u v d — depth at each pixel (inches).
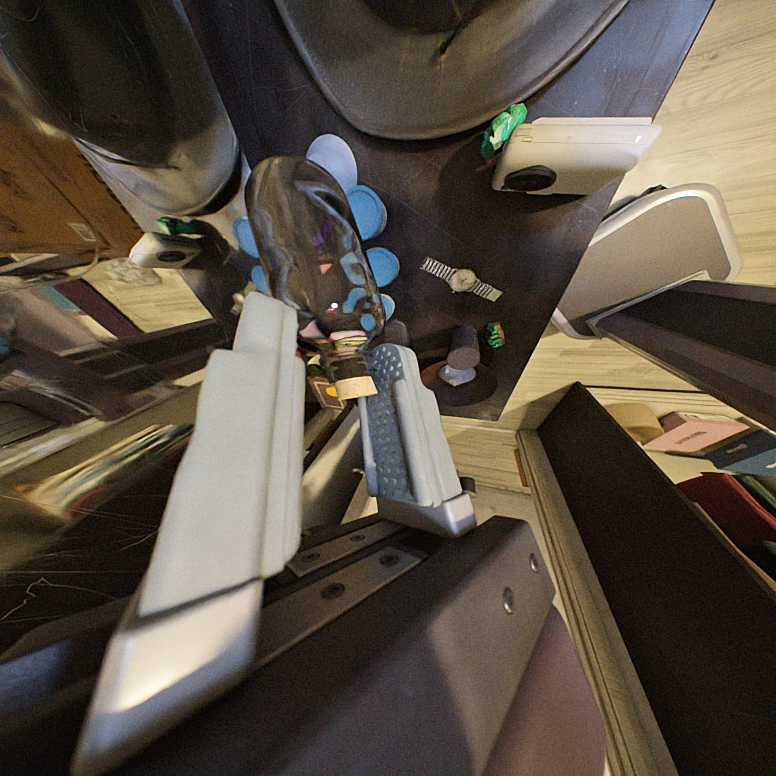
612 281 25.63
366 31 7.60
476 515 91.21
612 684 25.25
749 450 37.00
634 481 29.57
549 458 52.45
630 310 25.78
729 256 21.67
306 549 2.10
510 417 60.87
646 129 6.53
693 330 18.67
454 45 7.38
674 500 24.41
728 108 20.10
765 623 16.89
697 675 20.35
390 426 2.74
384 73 8.26
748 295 17.87
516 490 96.83
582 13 6.58
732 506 27.56
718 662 19.11
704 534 21.36
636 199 23.88
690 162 22.77
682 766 20.44
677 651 22.11
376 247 12.16
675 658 22.19
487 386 18.38
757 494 27.01
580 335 31.29
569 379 46.48
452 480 2.32
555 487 47.06
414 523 2.30
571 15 6.65
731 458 39.19
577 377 45.59
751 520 25.78
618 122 6.67
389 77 8.30
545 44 7.05
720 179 23.05
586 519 37.37
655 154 22.97
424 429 2.46
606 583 31.56
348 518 19.01
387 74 8.26
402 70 8.05
